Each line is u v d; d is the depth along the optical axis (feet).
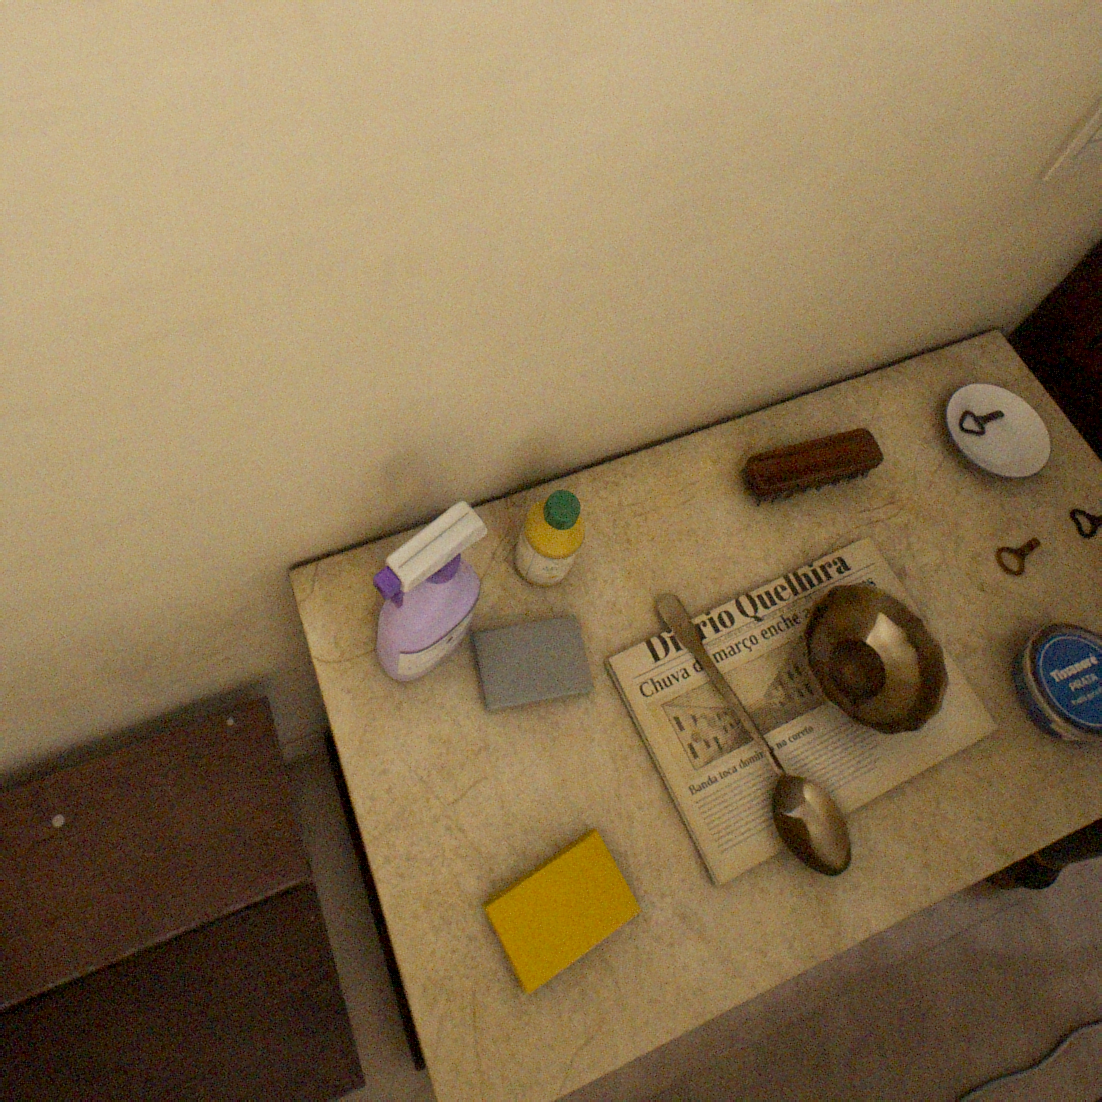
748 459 3.428
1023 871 4.969
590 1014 2.618
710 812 2.877
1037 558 3.436
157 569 2.924
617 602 3.247
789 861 2.854
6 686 3.190
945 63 2.347
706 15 1.902
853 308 3.325
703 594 3.282
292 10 1.539
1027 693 3.104
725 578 3.318
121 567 2.827
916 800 2.969
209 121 1.653
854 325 3.450
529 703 3.049
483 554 3.307
